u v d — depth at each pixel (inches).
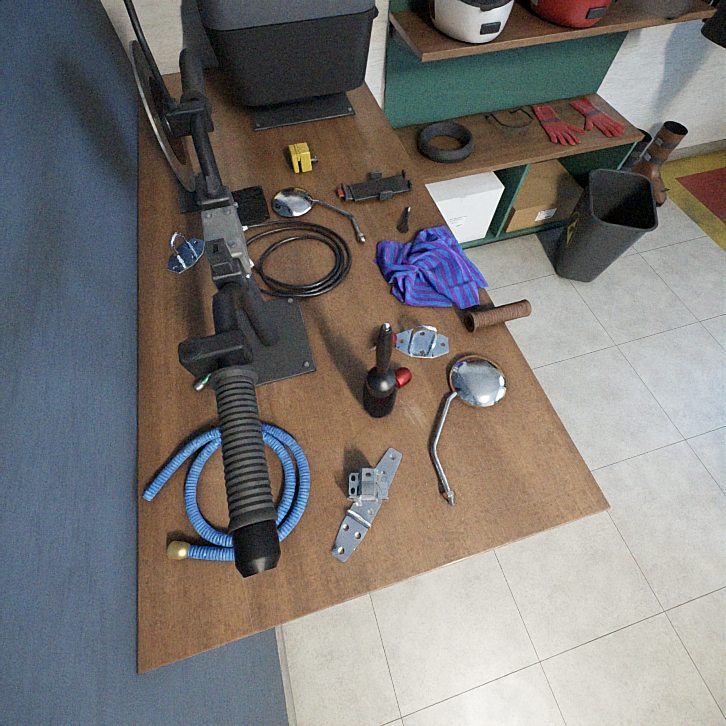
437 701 40.52
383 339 15.24
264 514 9.60
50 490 15.42
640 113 71.95
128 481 21.08
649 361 60.71
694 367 60.13
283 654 41.36
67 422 17.46
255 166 36.12
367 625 43.83
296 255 30.43
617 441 54.32
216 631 18.32
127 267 28.21
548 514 20.82
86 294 21.80
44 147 21.47
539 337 63.06
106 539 18.02
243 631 18.31
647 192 59.63
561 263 67.44
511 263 71.17
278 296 28.02
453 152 53.52
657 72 65.07
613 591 45.34
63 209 21.74
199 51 44.38
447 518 20.75
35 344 16.73
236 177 35.32
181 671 21.37
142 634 18.28
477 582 45.87
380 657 42.38
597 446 53.98
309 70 33.89
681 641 42.94
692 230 75.20
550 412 23.74
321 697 40.73
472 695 40.74
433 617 44.17
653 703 40.34
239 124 39.62
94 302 22.43
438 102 57.59
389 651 42.64
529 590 45.44
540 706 40.27
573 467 22.06
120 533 19.18
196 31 42.72
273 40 30.94
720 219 76.68
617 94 66.65
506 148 56.64
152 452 22.63
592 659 42.19
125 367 24.05
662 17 44.68
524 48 54.24
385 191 32.58
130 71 42.35
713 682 41.16
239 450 10.31
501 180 64.19
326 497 21.32
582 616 44.14
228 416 10.78
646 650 42.56
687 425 55.44
